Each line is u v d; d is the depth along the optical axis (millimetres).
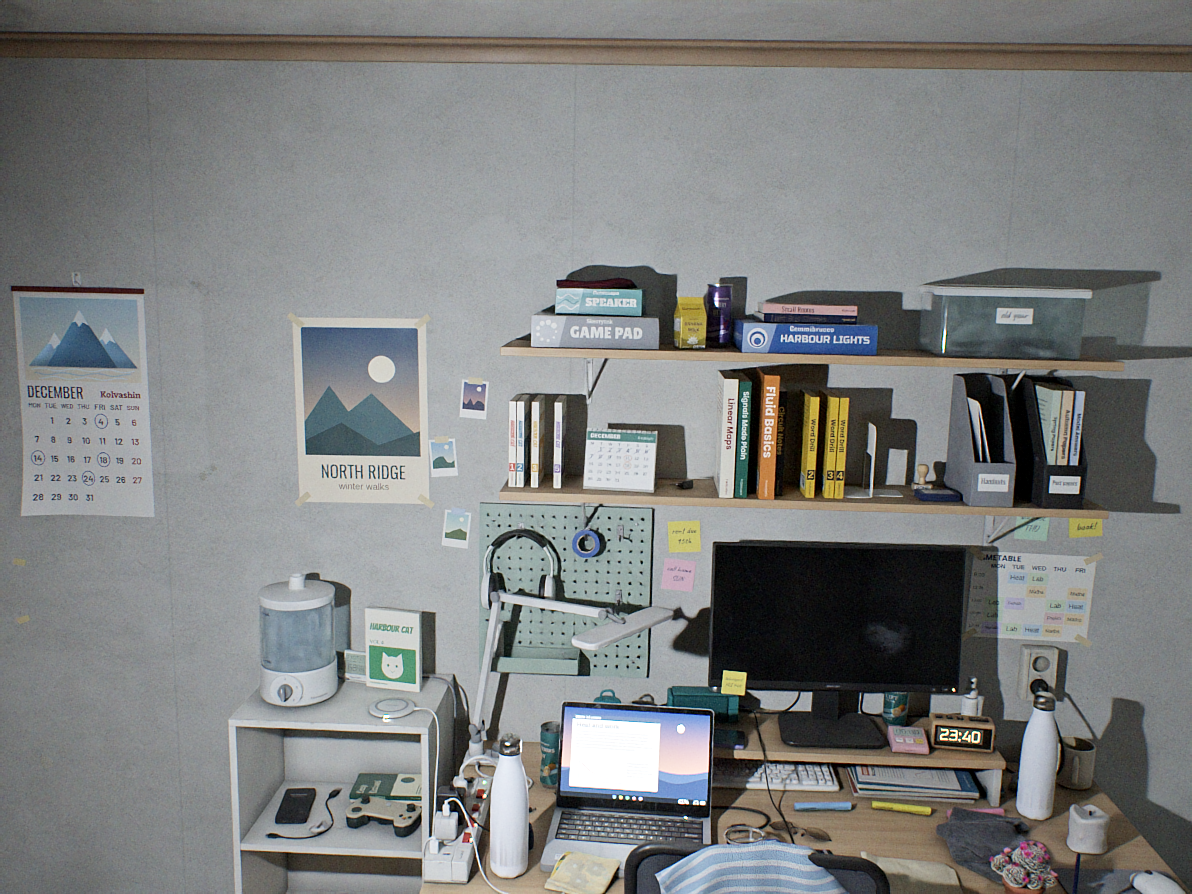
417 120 2294
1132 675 2419
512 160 2298
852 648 2293
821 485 2262
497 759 2388
